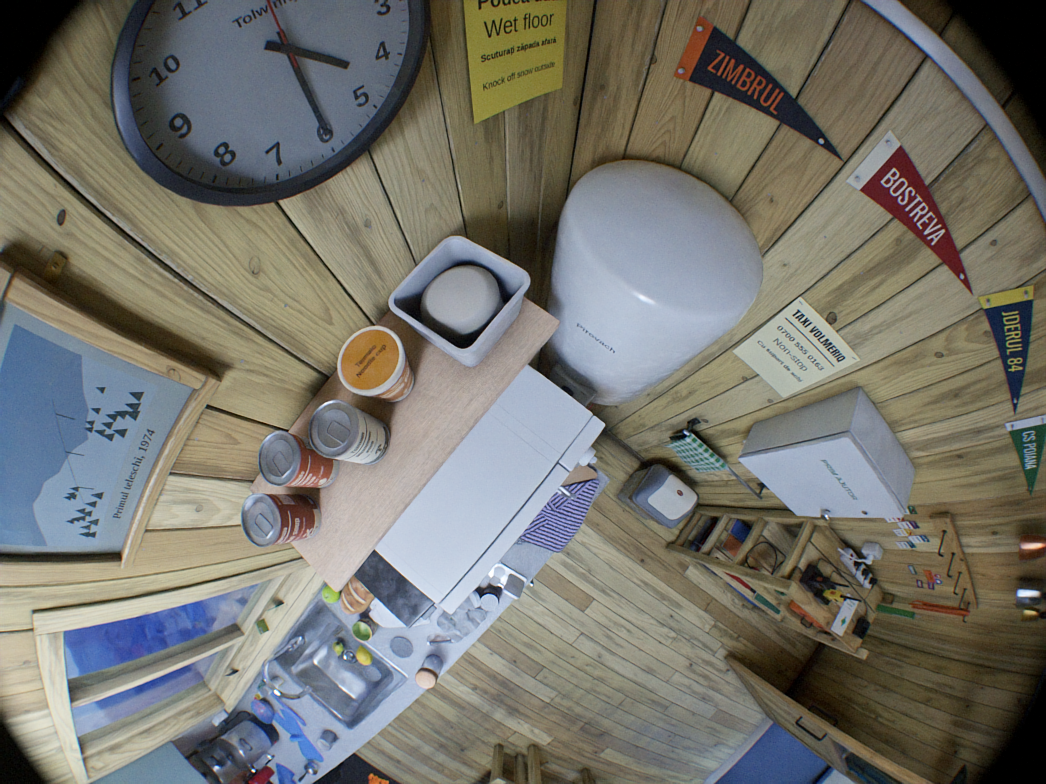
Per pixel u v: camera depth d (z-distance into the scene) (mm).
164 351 211
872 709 794
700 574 1997
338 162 235
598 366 640
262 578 660
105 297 131
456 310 445
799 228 409
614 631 1928
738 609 1918
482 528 576
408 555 565
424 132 321
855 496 578
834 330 498
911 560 619
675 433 1489
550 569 2036
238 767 625
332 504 463
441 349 508
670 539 2062
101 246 105
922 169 139
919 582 607
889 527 668
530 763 1500
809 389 674
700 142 418
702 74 298
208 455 349
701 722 1691
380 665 1242
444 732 1738
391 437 486
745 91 277
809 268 452
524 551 1215
